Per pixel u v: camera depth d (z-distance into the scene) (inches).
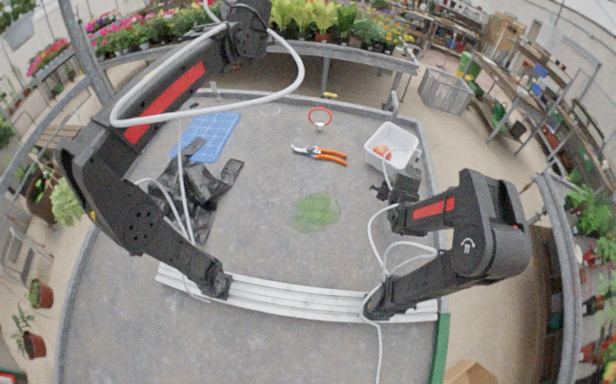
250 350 16.54
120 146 5.39
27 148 11.98
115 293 17.60
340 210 25.70
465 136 80.67
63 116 88.97
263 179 27.79
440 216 10.06
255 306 17.83
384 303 13.91
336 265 21.94
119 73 115.83
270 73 98.98
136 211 6.16
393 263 22.07
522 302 38.79
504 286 43.09
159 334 16.09
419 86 96.53
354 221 24.93
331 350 16.87
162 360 14.44
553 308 24.76
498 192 7.74
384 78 103.12
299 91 89.36
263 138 32.03
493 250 5.51
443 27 189.92
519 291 41.17
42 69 59.87
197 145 30.67
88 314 15.02
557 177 31.01
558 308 22.84
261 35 11.28
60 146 4.15
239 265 21.47
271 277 20.97
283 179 27.91
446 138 78.10
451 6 154.44
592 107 41.46
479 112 96.49
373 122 35.51
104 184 4.60
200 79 8.16
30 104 83.32
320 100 36.19
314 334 17.81
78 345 11.95
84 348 12.09
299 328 18.13
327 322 18.53
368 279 21.09
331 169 29.14
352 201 26.46
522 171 71.89
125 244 5.81
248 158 29.70
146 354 14.39
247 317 18.46
